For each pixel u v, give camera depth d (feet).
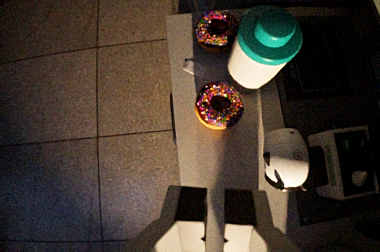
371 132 1.187
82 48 4.956
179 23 1.709
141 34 4.986
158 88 4.721
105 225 4.196
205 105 1.420
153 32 4.989
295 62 1.597
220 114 1.411
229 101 1.440
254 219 0.206
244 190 0.242
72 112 4.659
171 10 5.097
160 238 0.194
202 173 1.482
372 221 1.381
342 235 1.374
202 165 1.492
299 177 1.192
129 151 4.471
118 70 4.824
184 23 1.708
